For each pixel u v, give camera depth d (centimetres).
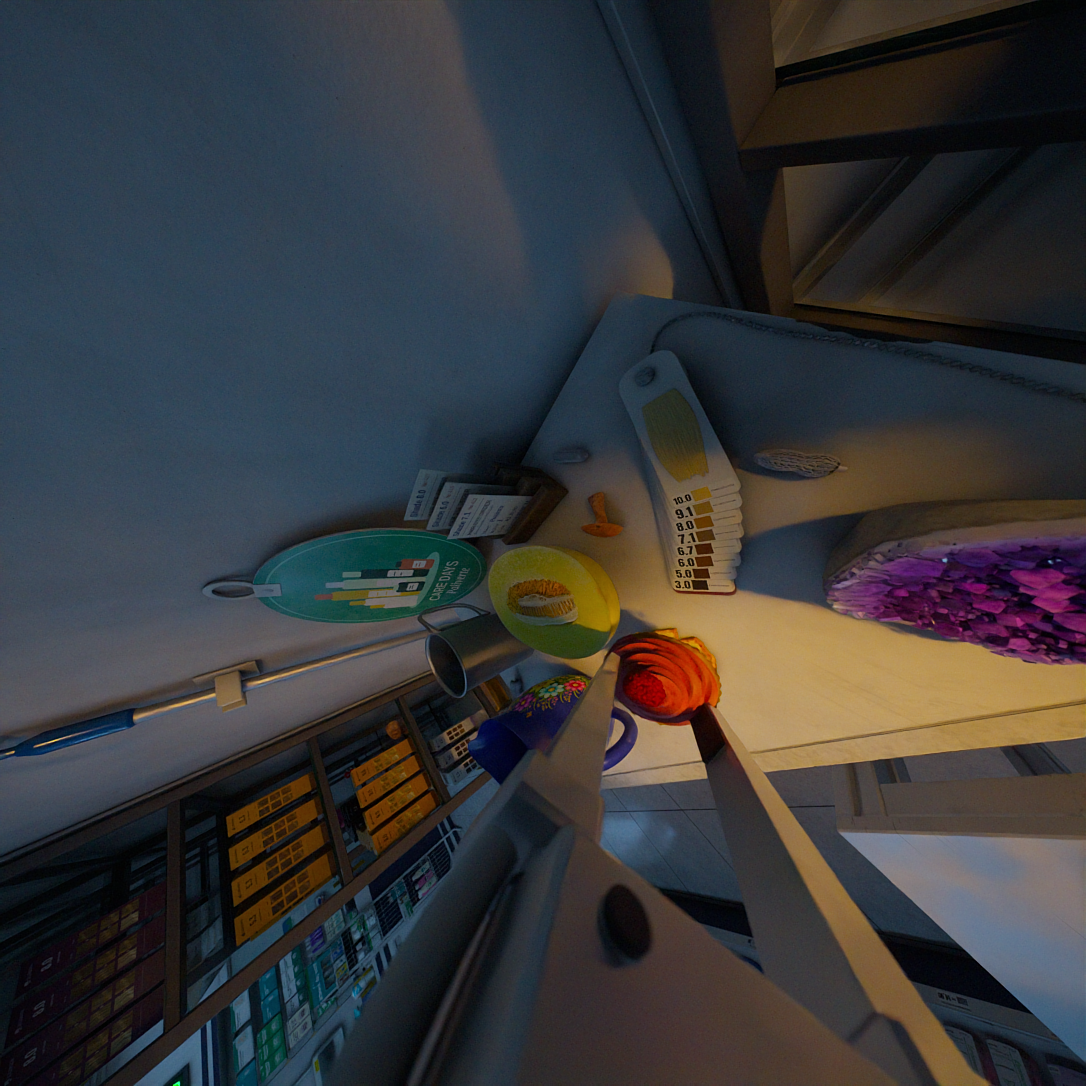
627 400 21.9
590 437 27.1
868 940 5.4
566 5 12.9
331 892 528.3
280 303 15.6
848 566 12.5
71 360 13.7
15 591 19.9
